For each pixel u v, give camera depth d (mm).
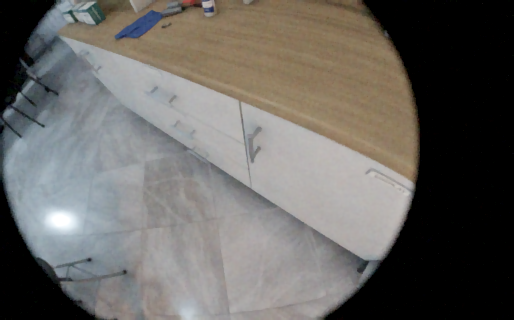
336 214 496
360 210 388
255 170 657
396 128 224
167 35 496
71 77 2274
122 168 1303
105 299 880
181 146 1276
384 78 268
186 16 533
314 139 311
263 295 758
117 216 1124
